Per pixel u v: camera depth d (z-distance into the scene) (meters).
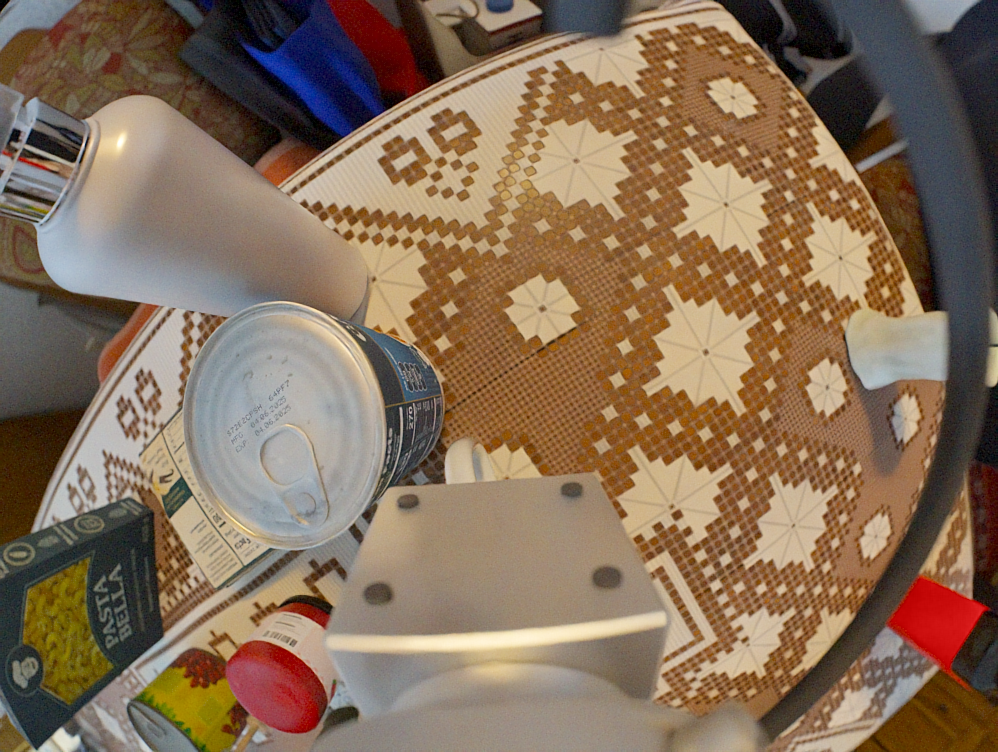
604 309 0.236
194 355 0.220
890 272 0.246
